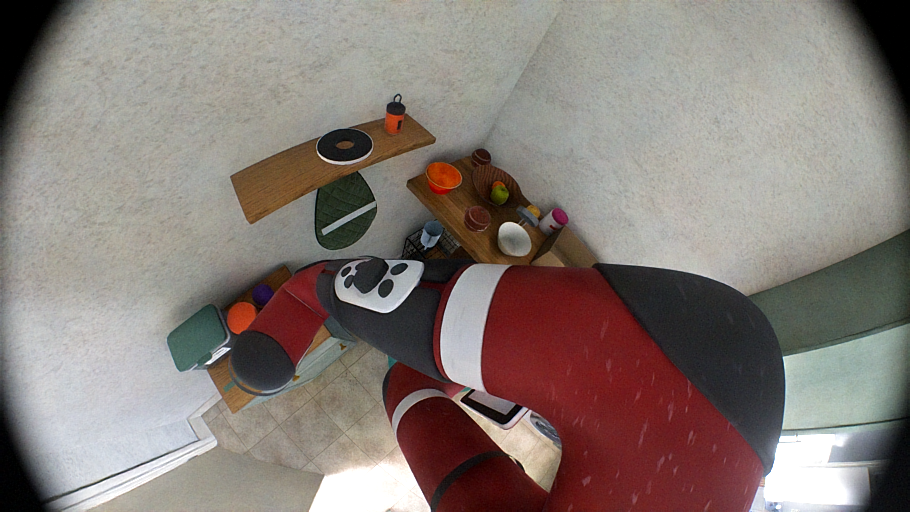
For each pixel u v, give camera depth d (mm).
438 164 802
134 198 134
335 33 217
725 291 53
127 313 185
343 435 1013
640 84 419
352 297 159
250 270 491
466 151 946
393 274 146
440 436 186
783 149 194
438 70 434
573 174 777
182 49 83
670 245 623
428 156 767
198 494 299
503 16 363
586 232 883
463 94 579
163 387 361
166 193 182
